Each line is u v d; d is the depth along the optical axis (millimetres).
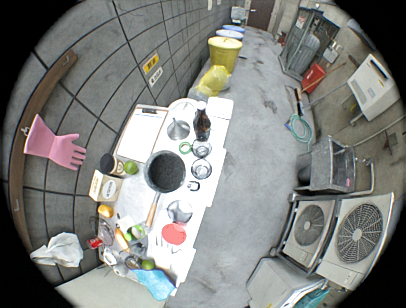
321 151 919
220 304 815
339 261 209
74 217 327
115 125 602
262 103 1649
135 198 557
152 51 609
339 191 695
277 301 320
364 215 229
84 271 223
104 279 282
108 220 513
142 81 683
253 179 1372
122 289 286
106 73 375
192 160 609
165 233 423
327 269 259
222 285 974
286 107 1650
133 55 479
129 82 571
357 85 376
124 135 641
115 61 383
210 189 575
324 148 875
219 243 1179
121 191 563
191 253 530
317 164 951
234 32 1421
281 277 563
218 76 1414
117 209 535
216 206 1299
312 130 1557
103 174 426
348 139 782
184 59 1115
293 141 1498
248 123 1554
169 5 354
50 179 205
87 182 452
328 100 1154
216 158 611
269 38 2576
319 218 702
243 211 1280
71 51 114
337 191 715
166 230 441
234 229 1225
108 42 260
